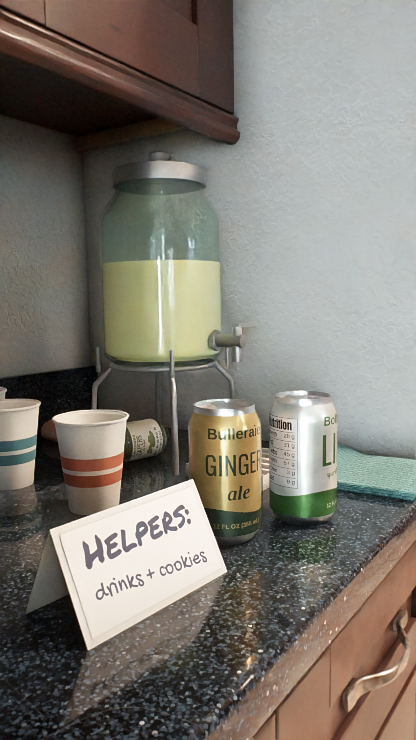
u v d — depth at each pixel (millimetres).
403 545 586
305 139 833
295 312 870
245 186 894
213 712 316
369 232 797
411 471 715
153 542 439
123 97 689
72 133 1030
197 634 389
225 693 330
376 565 519
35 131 989
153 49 727
